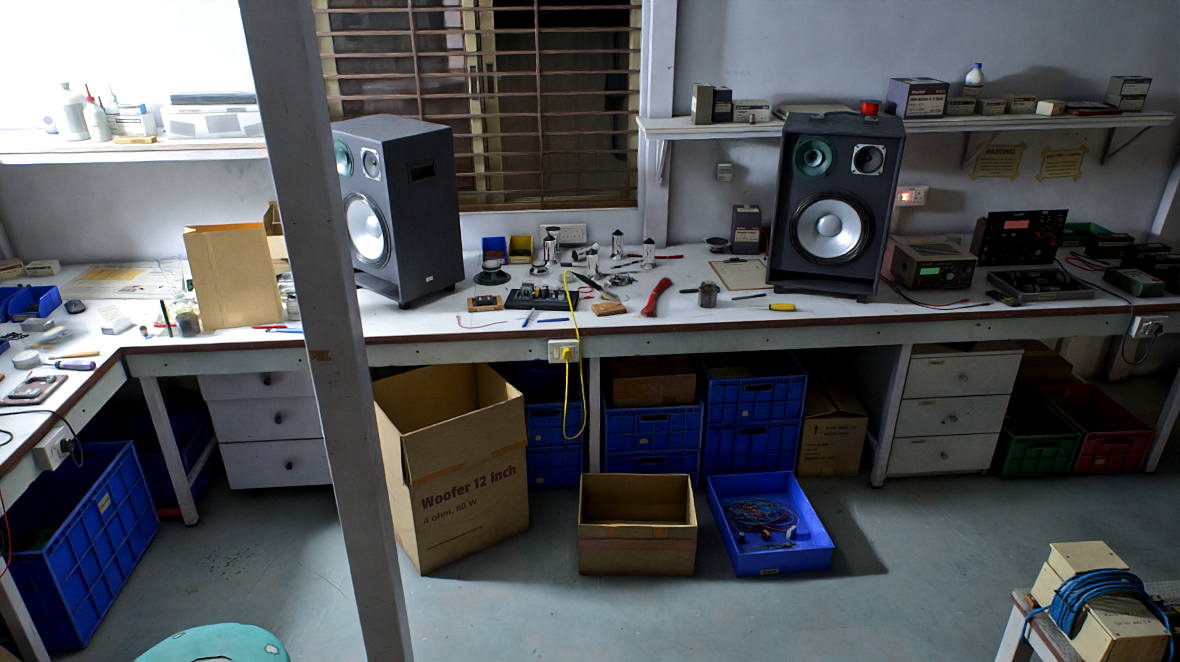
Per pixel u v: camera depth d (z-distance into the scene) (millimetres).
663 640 2521
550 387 3447
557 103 5126
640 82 3206
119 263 3343
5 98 3022
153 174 3196
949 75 3257
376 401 2859
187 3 2917
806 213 2814
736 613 2621
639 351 2810
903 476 3289
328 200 1433
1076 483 3241
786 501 3143
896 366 2961
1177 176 3501
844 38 3155
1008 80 3286
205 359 2693
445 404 3040
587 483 2962
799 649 2485
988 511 3084
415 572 2807
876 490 3208
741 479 3135
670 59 3083
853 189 2721
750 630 2556
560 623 2588
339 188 1506
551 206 3412
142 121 2867
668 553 2730
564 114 3223
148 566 2848
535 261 3189
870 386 3346
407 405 2943
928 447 3190
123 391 3644
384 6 3022
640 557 2742
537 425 3089
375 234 2855
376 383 2830
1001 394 3100
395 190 2647
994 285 3045
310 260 1483
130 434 3351
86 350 2612
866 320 2809
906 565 2819
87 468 2877
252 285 2714
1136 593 1554
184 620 2617
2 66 2969
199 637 1948
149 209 3261
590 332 2746
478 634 2550
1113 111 3144
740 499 3156
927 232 3581
